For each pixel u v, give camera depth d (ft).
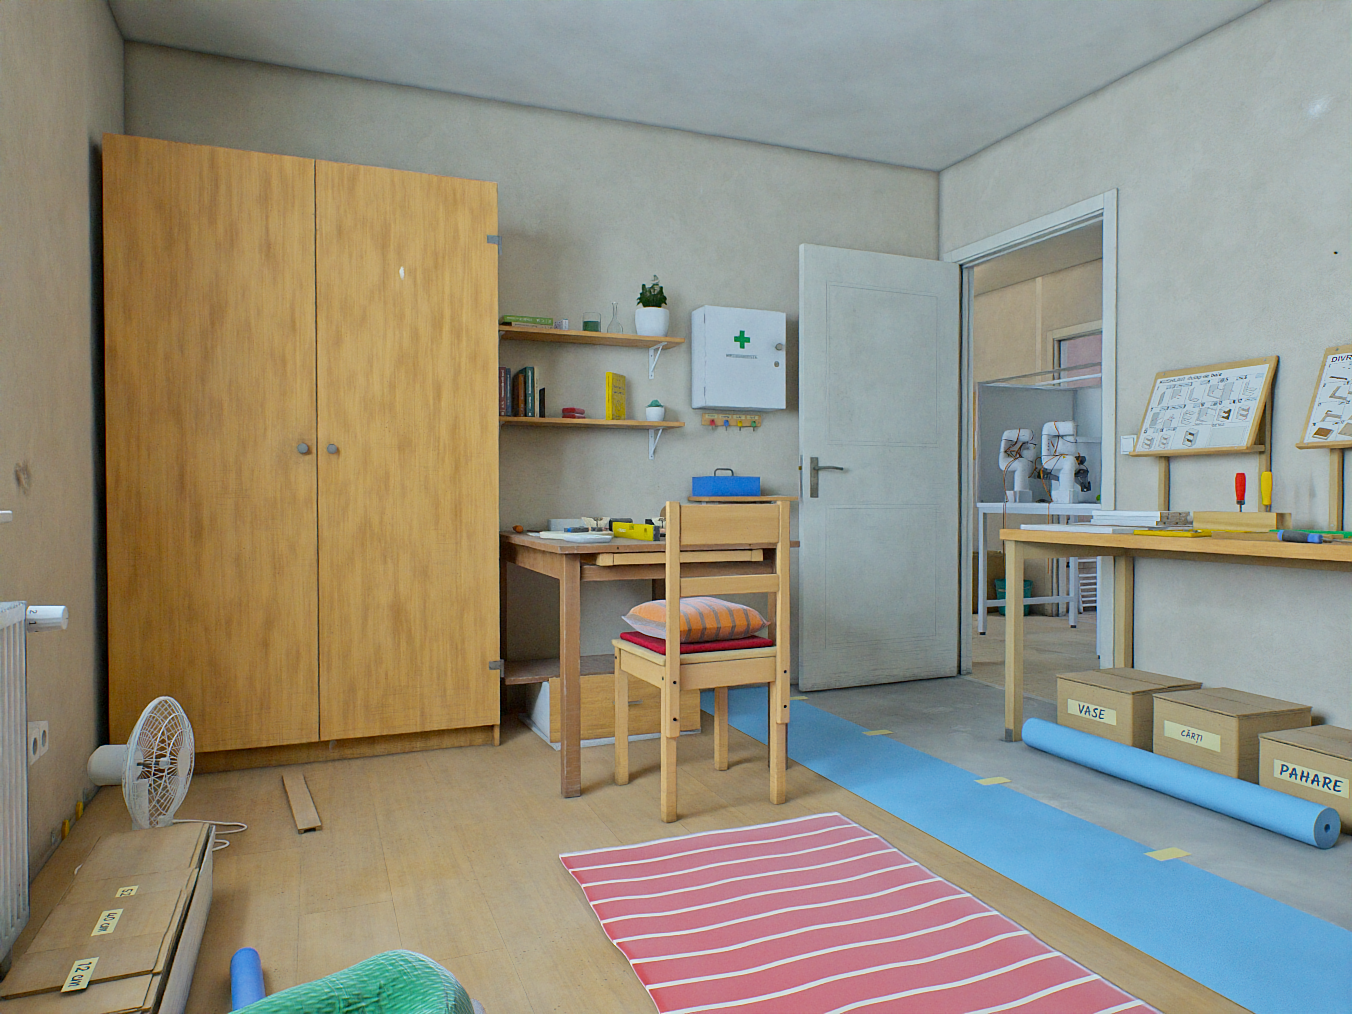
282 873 6.943
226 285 9.279
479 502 10.279
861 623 13.770
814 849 7.361
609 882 6.712
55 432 7.610
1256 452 9.943
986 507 18.759
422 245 10.000
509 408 11.839
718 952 5.705
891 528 13.970
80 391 8.443
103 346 9.391
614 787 8.982
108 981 4.241
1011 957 5.627
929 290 14.196
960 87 11.814
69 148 8.125
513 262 12.308
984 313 23.864
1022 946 5.753
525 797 8.687
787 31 10.384
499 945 5.828
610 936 5.886
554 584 12.594
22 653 5.244
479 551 10.288
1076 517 19.877
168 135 10.745
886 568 13.944
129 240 8.950
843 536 13.612
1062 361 21.650
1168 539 8.654
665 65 11.202
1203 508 10.540
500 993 5.266
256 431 9.405
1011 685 10.743
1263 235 9.852
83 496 8.523
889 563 13.965
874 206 14.461
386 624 9.921
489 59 11.043
